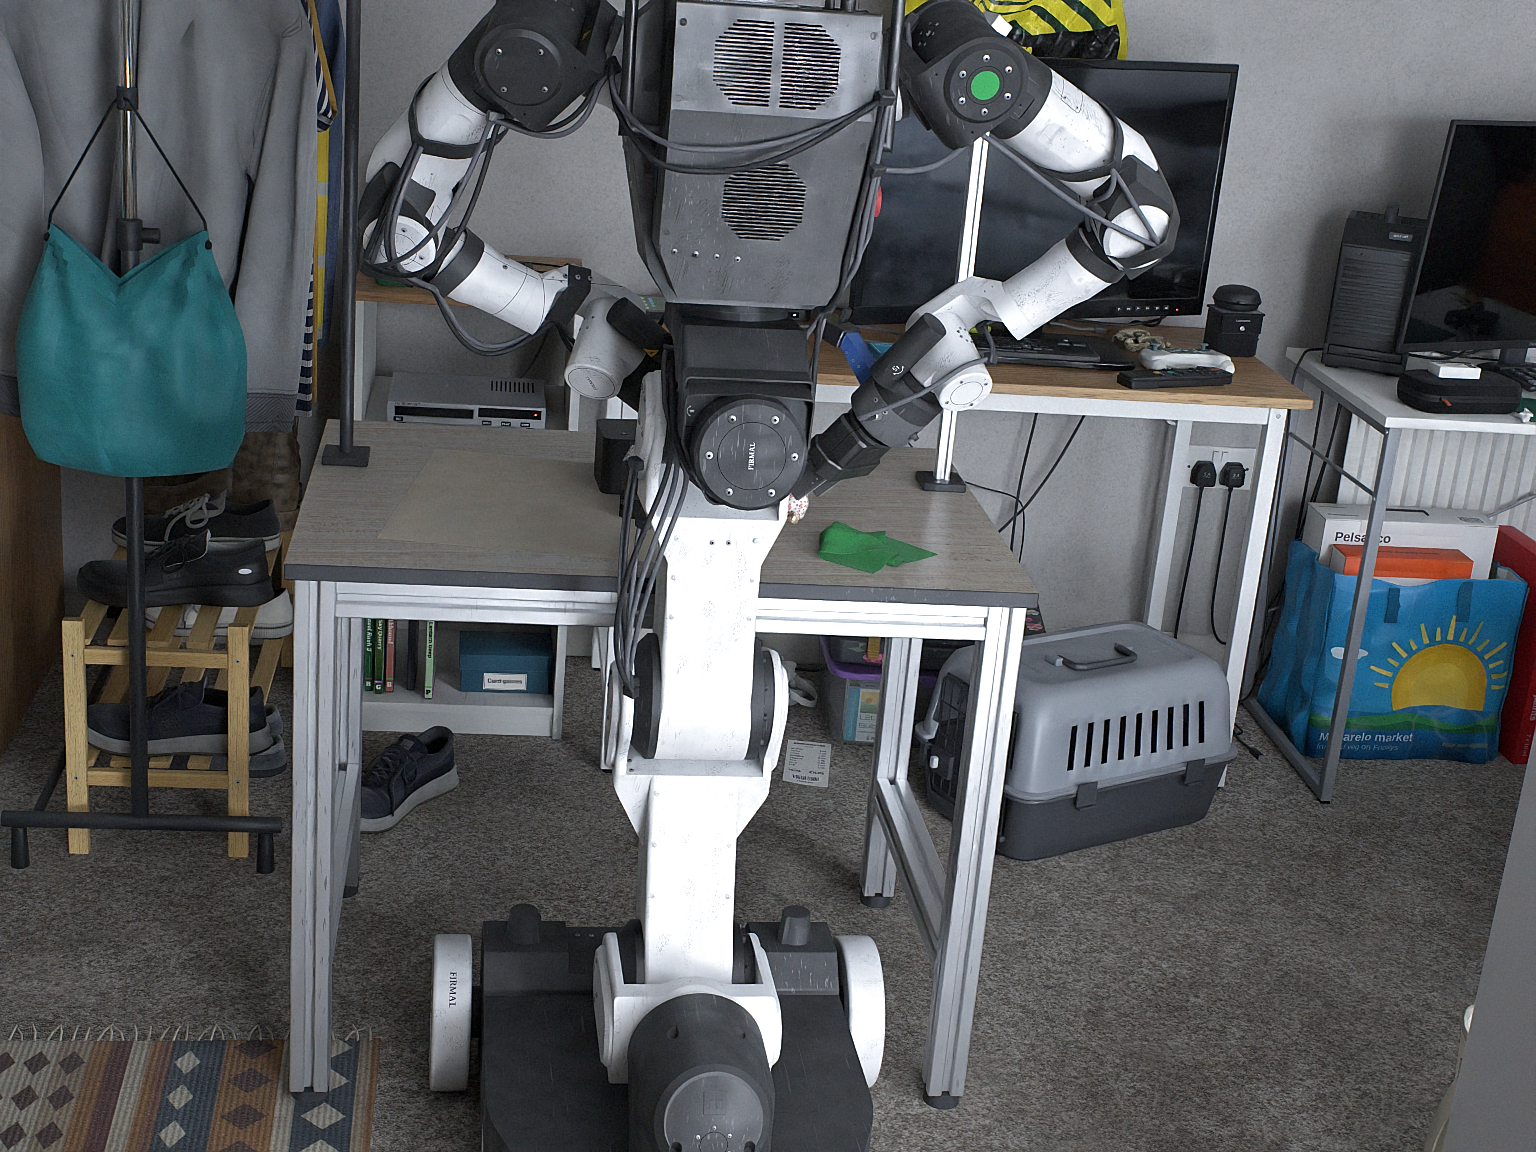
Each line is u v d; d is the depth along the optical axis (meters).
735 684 2.370
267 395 3.085
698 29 1.987
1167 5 3.916
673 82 1.997
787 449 2.091
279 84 2.948
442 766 3.556
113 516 4.022
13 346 3.034
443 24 3.785
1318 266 4.119
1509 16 3.994
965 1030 2.768
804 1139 2.422
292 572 2.443
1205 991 3.157
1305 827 3.731
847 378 3.488
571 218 3.927
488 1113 2.423
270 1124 2.643
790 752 3.853
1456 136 3.663
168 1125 2.623
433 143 2.179
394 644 3.780
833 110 2.026
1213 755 3.635
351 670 3.086
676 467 2.179
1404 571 3.958
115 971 2.959
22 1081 2.686
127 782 3.243
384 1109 2.701
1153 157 2.296
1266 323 4.147
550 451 2.954
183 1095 2.686
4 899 3.121
